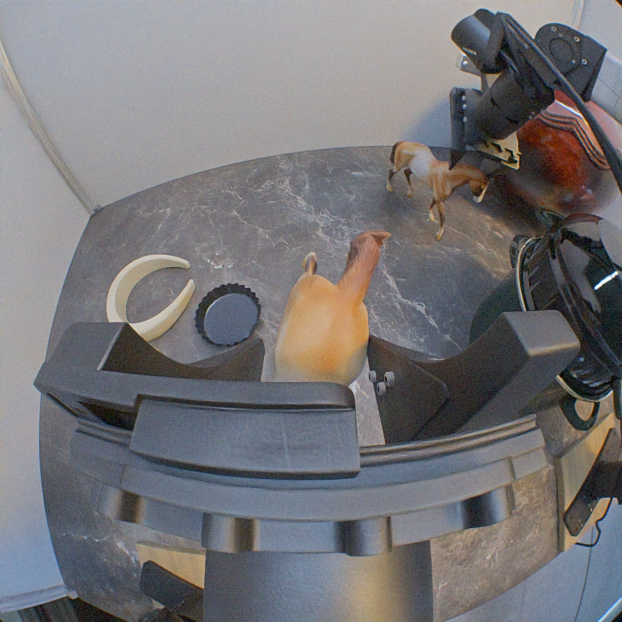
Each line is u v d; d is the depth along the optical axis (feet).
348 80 1.371
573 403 0.569
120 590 0.560
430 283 1.275
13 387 0.853
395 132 1.787
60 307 1.377
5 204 0.823
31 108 0.759
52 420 1.006
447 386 0.203
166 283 1.377
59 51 0.544
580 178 0.747
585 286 0.435
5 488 0.508
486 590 0.519
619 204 0.951
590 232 0.443
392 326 1.184
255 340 0.460
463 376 0.178
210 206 1.646
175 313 1.215
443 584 0.599
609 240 0.408
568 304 0.490
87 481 0.863
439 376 0.218
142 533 0.766
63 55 0.590
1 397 0.735
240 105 1.450
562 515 0.590
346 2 0.825
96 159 1.440
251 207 1.602
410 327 1.175
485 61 0.445
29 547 0.422
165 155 1.650
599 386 0.458
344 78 1.355
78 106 0.994
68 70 0.713
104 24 0.567
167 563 0.664
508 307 0.777
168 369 0.185
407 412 0.289
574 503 0.569
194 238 1.517
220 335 1.210
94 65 0.795
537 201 1.123
